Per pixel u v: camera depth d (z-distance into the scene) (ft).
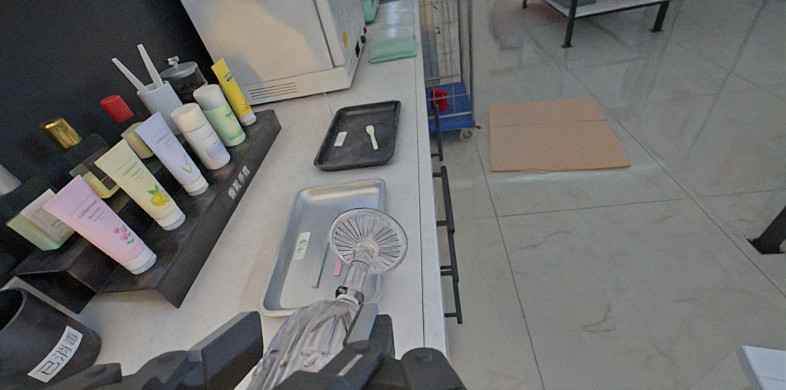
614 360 3.264
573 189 5.067
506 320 3.771
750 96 5.888
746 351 1.063
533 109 6.929
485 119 7.071
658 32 8.559
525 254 4.373
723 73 6.589
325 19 2.196
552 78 7.842
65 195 1.030
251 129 2.013
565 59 8.460
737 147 5.042
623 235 4.294
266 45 2.330
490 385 3.316
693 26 8.416
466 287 4.183
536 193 5.158
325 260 1.289
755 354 1.051
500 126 6.687
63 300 1.298
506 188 5.373
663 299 3.602
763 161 4.743
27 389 1.004
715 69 6.753
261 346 0.473
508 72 8.553
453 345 3.680
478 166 5.936
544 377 3.274
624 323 3.499
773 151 4.844
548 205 4.927
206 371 0.358
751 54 6.905
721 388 1.165
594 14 8.451
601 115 6.285
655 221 4.355
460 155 6.289
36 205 1.114
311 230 1.433
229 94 1.915
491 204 5.173
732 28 7.922
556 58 8.608
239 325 0.425
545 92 7.419
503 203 5.138
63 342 1.070
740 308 3.387
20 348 0.966
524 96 7.471
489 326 3.758
